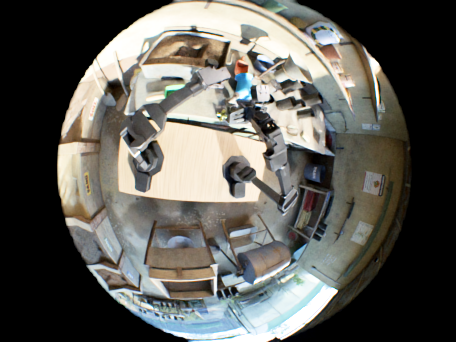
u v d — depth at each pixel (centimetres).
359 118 80.7
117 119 76.3
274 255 103.1
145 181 49.3
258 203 184.8
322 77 57.6
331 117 126.6
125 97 72.1
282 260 99.3
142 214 108.6
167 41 24.0
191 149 63.4
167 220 125.3
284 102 65.3
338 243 137.7
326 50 19.7
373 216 74.6
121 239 88.2
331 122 143.4
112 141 78.4
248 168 67.0
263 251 109.7
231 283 208.4
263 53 53.0
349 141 149.6
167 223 125.6
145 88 36.9
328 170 204.1
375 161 88.3
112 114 69.7
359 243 83.9
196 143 64.1
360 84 29.6
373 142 89.5
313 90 81.9
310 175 214.7
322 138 113.6
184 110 50.0
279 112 76.0
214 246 154.0
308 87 80.6
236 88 53.9
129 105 34.9
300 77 33.3
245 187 76.7
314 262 175.1
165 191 59.8
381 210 54.0
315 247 192.7
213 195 73.6
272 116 73.6
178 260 68.9
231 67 54.9
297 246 211.7
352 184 142.8
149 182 54.0
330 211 184.9
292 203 44.1
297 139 88.8
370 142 97.3
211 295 68.4
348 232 124.4
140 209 107.0
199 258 78.6
